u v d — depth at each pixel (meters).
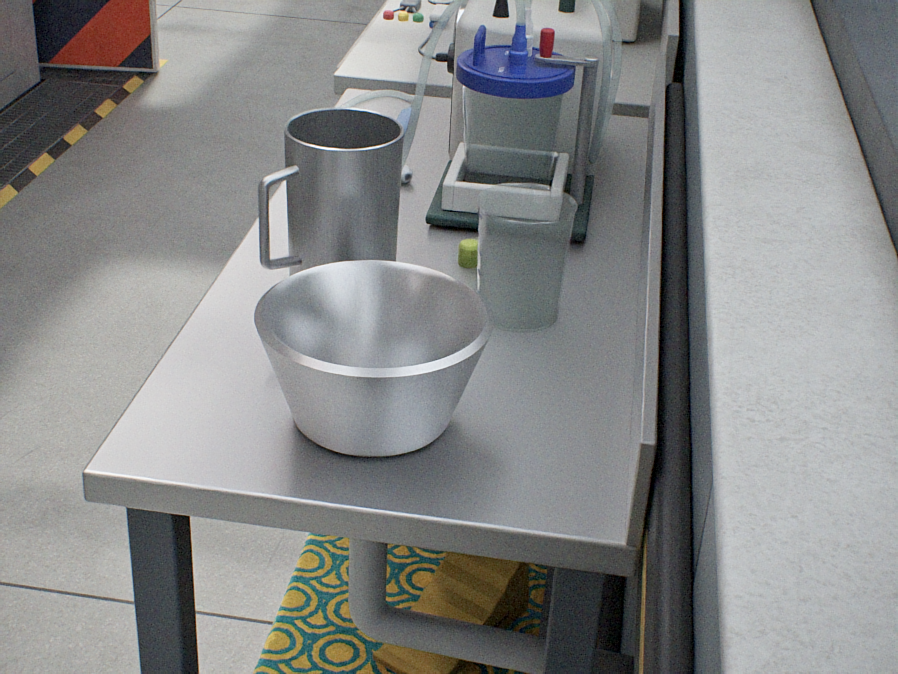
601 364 1.163
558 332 1.210
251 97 4.251
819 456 0.601
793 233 0.817
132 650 2.027
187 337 1.168
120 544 2.248
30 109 4.061
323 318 1.087
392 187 1.173
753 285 0.751
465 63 1.356
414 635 1.159
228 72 4.458
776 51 1.158
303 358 0.956
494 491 0.989
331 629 1.625
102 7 4.277
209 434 1.036
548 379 1.136
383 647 1.586
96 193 3.526
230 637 2.063
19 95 4.158
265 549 2.256
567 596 1.009
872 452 0.606
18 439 2.506
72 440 2.512
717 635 0.665
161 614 1.085
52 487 2.380
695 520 0.859
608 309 1.254
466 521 0.955
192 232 3.344
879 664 0.483
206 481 0.982
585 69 1.358
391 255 1.213
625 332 1.216
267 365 1.133
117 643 2.039
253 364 1.133
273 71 4.490
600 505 0.980
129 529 1.045
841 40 1.108
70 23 4.304
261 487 0.979
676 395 0.989
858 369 0.673
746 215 0.838
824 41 1.202
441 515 0.960
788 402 0.641
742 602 0.509
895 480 0.587
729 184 0.882
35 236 3.279
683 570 0.811
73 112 4.067
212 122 4.035
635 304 1.266
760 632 0.495
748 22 1.236
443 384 0.977
